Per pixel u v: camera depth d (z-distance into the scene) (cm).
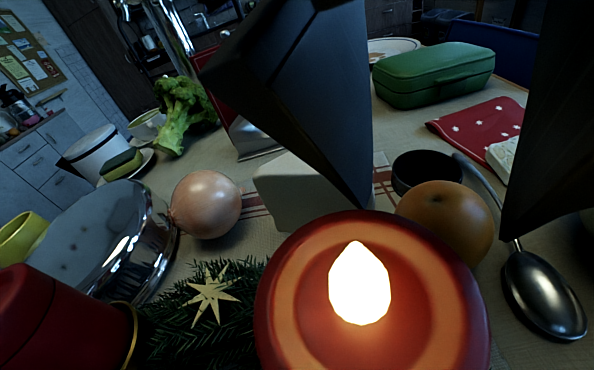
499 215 17.7
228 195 21.8
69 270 17.9
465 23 46.1
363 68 7.7
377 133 31.8
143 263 20.3
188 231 21.4
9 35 170.9
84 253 19.1
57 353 7.8
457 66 29.6
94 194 26.7
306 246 5.4
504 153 20.1
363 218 5.4
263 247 22.5
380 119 34.3
